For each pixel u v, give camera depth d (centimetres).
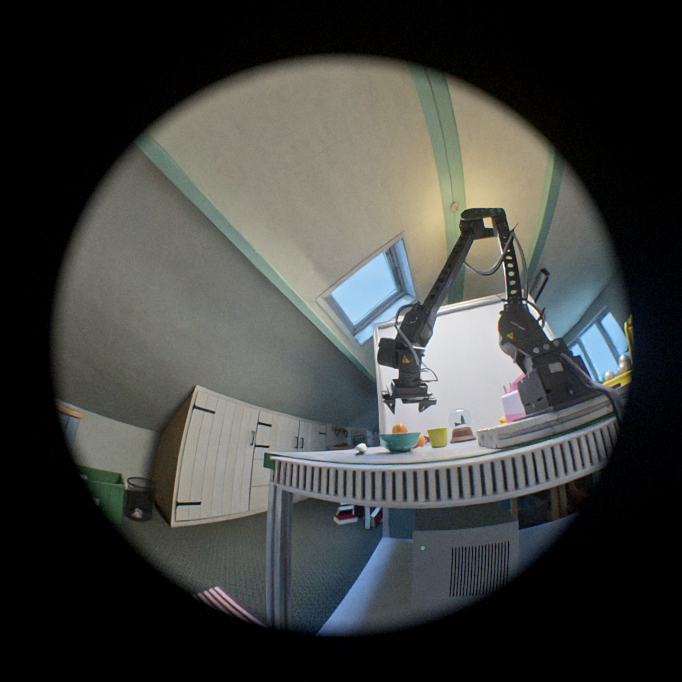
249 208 73.8
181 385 114.8
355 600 28.1
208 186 56.9
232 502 112.1
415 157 87.0
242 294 102.1
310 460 25.4
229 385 140.8
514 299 26.5
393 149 79.2
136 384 90.9
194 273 79.2
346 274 129.1
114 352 70.7
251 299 107.3
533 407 19.9
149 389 99.6
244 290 101.3
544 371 18.0
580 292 130.0
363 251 123.7
